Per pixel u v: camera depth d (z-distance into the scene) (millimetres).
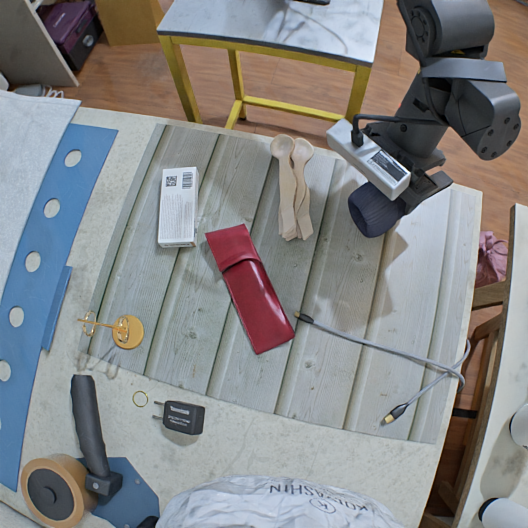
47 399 493
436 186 429
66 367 507
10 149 594
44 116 611
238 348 517
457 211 568
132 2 1390
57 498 404
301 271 544
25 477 411
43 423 482
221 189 577
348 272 544
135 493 458
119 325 438
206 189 577
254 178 581
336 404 497
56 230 557
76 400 453
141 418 491
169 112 1493
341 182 580
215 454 479
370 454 478
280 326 509
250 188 577
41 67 1422
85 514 412
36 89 1507
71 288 538
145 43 1601
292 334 504
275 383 504
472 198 574
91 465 432
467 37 310
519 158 1446
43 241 553
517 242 557
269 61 1560
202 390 501
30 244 551
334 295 536
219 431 488
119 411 492
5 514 426
